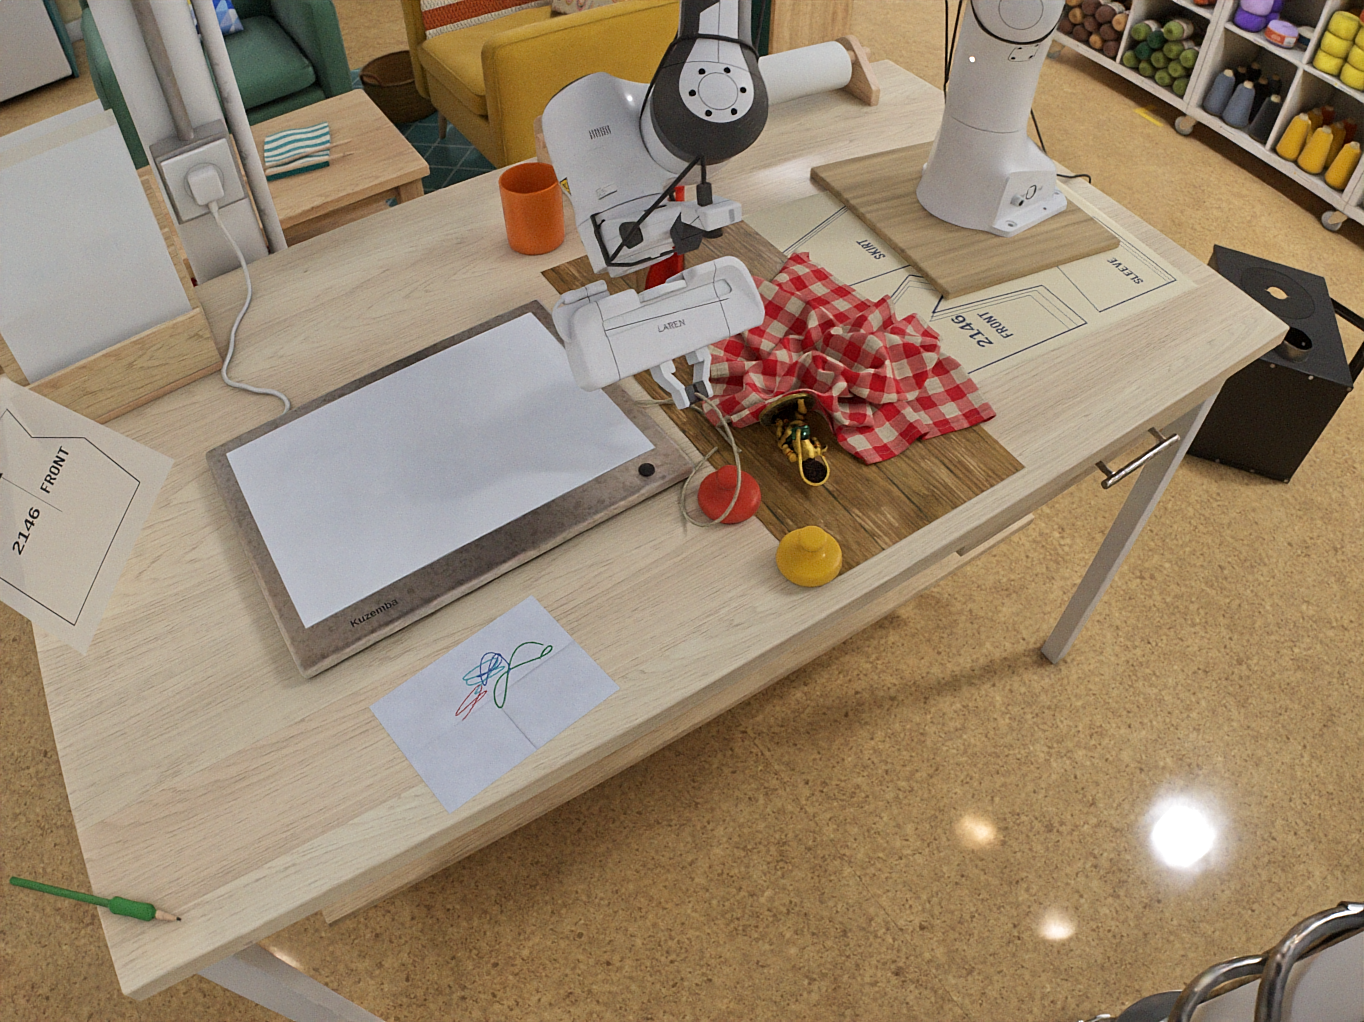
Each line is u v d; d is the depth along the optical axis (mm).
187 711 774
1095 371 1056
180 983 1420
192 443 973
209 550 883
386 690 795
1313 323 2014
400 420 961
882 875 1583
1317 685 1800
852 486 939
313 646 796
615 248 821
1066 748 1728
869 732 1754
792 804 1666
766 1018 1431
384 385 994
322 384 1027
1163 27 3200
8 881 1504
